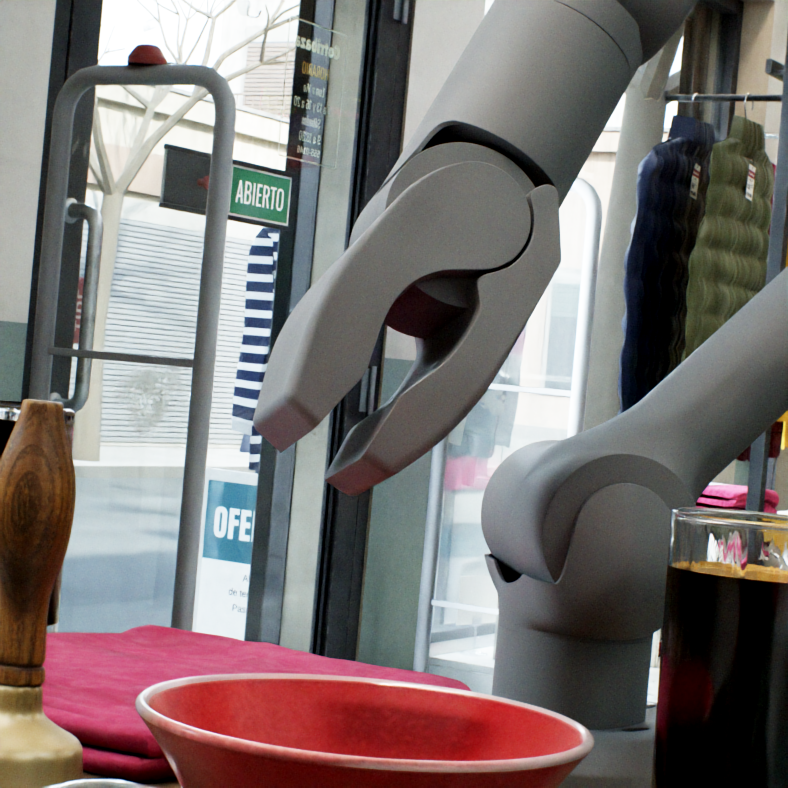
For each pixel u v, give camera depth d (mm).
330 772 571
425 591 4125
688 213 4417
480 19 4346
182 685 675
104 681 924
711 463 814
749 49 5938
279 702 701
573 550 763
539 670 797
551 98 762
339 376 715
